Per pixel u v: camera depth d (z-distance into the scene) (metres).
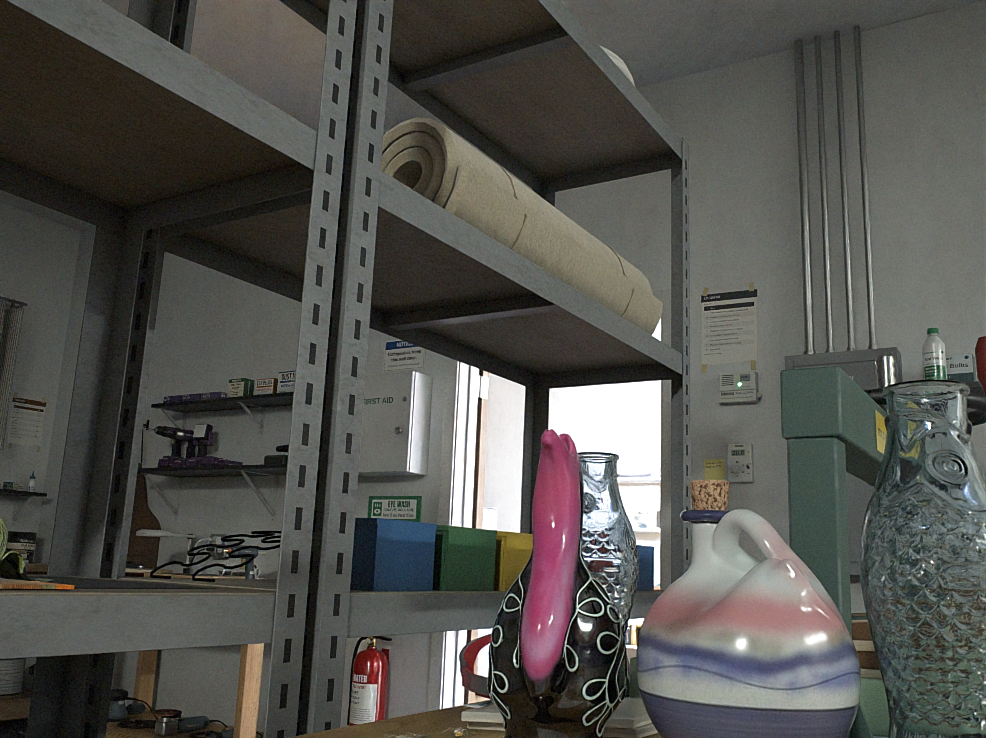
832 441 0.744
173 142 0.894
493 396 7.970
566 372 1.863
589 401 7.459
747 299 3.371
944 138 3.112
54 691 0.955
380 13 0.971
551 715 0.631
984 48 3.100
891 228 3.146
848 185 3.257
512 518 7.621
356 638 4.012
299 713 0.816
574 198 3.870
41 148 0.919
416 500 3.979
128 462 1.017
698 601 0.625
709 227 3.512
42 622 0.602
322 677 0.820
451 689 3.768
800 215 3.281
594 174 1.924
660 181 3.667
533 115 1.706
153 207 1.048
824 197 3.244
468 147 1.217
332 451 0.858
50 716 0.949
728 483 0.679
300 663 0.798
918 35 3.230
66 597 0.618
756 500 3.205
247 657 3.609
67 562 0.980
